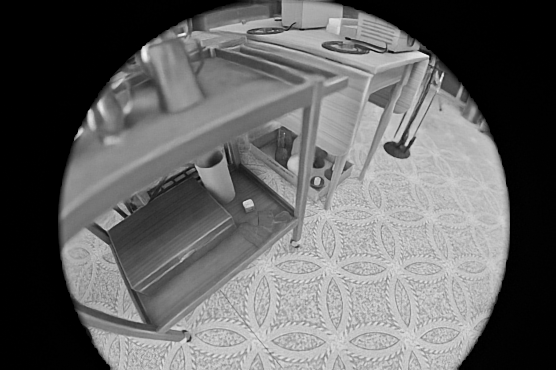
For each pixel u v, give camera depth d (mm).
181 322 804
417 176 1299
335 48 524
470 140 1610
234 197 847
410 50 638
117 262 647
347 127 620
